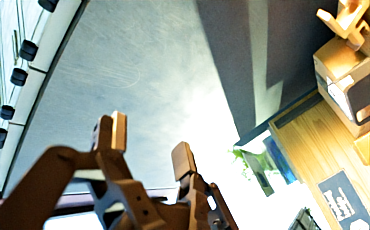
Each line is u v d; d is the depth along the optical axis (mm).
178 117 439
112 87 275
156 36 242
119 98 300
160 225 77
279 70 468
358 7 239
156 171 631
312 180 626
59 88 230
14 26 232
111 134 88
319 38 417
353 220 574
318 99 587
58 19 177
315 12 338
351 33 272
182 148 143
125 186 73
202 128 545
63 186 55
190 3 225
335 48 367
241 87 460
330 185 603
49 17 171
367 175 558
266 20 308
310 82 606
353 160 575
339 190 592
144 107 351
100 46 215
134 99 320
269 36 346
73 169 60
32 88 219
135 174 569
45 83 218
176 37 259
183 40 269
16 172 306
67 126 288
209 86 398
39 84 220
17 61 216
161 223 78
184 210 105
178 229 93
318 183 618
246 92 491
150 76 296
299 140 643
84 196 507
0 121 258
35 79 212
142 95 322
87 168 69
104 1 178
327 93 481
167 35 249
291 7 304
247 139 1184
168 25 237
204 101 437
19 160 288
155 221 77
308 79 581
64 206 493
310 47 435
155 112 381
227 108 517
